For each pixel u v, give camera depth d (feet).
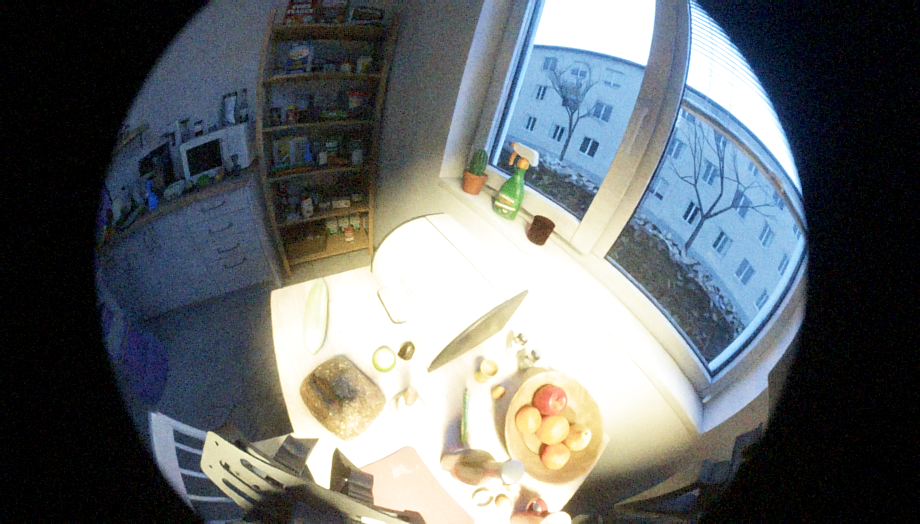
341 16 1.898
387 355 1.380
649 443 0.863
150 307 1.323
